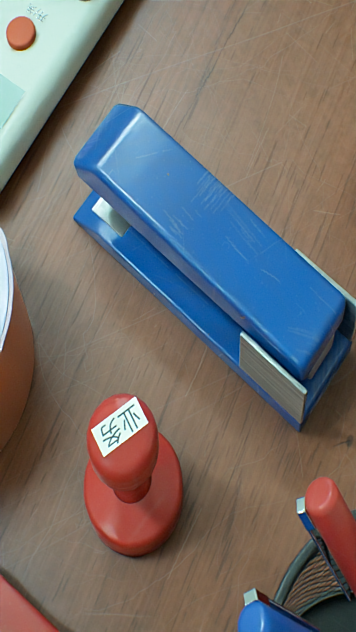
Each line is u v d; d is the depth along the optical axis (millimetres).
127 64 460
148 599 373
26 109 432
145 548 373
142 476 336
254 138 443
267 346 370
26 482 392
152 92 454
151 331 412
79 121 450
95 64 461
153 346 410
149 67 459
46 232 431
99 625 371
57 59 441
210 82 454
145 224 383
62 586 377
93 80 458
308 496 260
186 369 405
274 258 374
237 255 375
